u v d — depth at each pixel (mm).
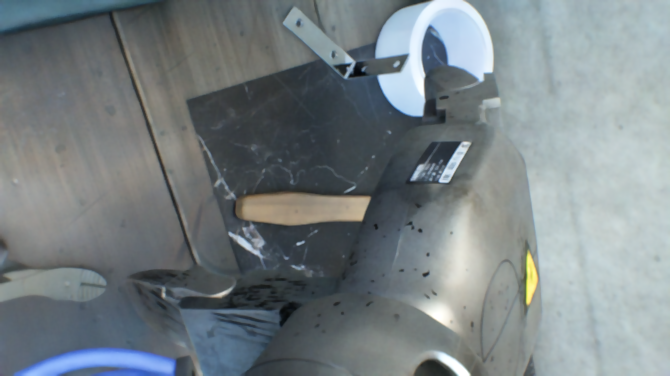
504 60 662
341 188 594
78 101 464
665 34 531
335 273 597
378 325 148
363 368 137
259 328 199
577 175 644
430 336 149
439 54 648
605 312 678
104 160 477
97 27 467
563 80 618
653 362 654
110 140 478
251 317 198
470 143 196
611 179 616
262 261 554
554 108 637
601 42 575
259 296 203
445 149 196
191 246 521
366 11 597
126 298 494
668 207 583
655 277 618
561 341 740
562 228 681
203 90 515
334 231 593
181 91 505
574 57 601
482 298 171
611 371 700
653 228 601
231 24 524
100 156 475
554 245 698
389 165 201
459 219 174
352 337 145
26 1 408
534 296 218
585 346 715
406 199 184
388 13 611
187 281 222
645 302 636
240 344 205
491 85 248
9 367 452
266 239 555
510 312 190
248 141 538
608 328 682
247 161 539
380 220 183
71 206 467
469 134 202
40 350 462
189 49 506
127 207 489
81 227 472
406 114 630
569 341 730
